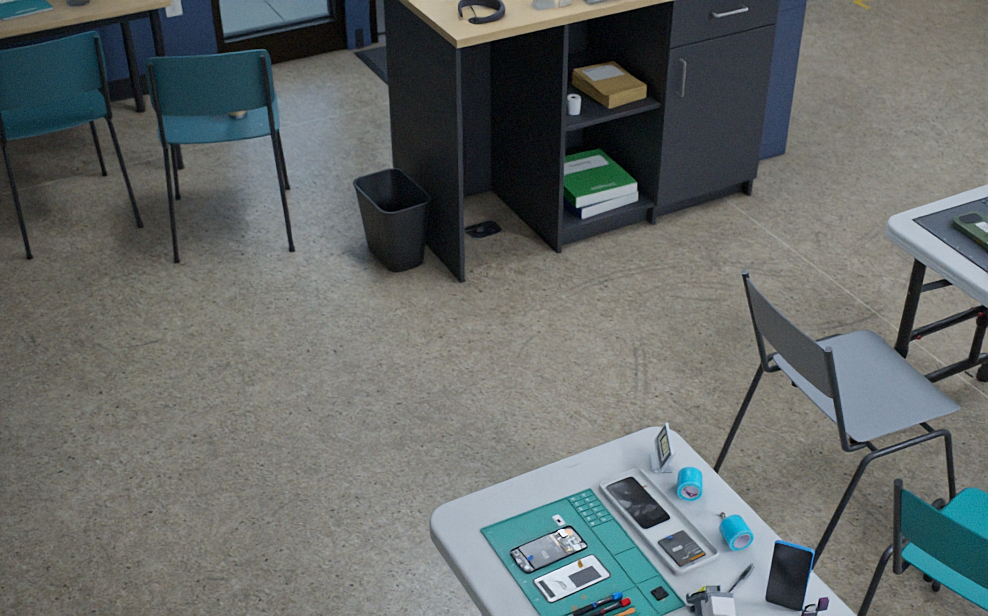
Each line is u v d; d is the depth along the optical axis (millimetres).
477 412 4072
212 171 5309
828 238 4895
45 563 3554
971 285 3365
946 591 3471
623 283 4652
